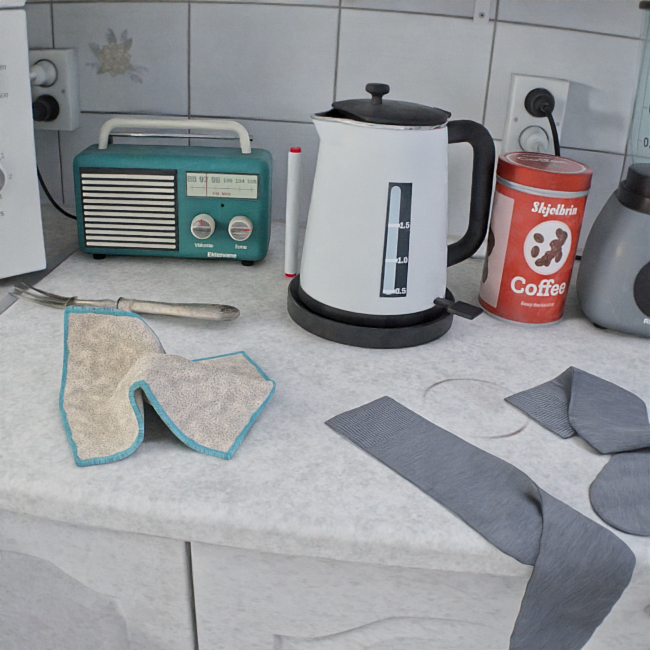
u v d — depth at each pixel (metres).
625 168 0.921
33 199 0.738
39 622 0.582
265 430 0.547
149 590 0.541
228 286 0.798
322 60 0.907
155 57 0.927
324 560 0.503
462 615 0.515
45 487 0.470
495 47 0.873
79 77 0.950
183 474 0.492
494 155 0.719
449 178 0.958
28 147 0.712
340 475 0.501
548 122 0.874
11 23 0.648
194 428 0.522
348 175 0.638
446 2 0.856
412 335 0.678
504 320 0.750
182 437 0.512
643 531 0.452
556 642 0.464
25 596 0.567
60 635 0.586
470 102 0.909
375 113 0.618
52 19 0.918
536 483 0.501
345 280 0.669
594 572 0.436
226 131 0.964
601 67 0.866
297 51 0.905
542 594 0.448
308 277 0.703
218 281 0.809
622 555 0.433
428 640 0.531
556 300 0.737
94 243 0.832
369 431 0.549
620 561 0.433
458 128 0.688
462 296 0.808
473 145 0.712
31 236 0.753
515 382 0.634
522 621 0.452
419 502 0.478
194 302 0.754
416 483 0.494
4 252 0.739
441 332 0.705
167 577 0.531
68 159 1.006
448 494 0.483
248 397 0.557
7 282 0.777
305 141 0.959
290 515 0.460
